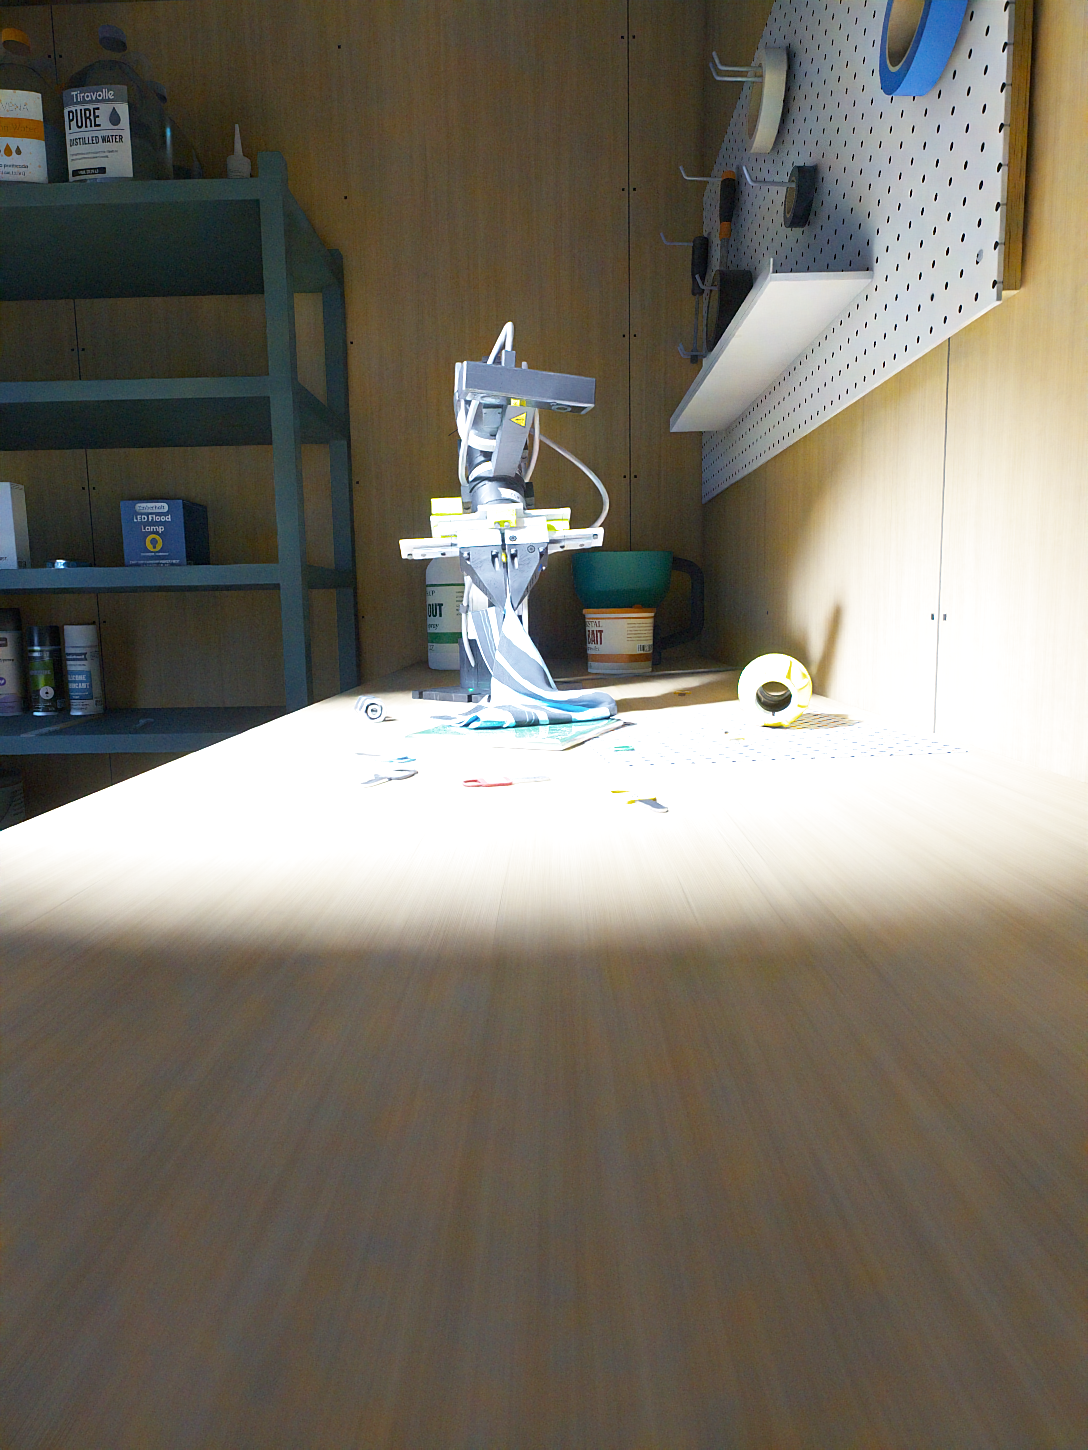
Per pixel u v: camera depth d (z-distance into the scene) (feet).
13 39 4.991
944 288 2.243
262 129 6.126
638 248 6.170
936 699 2.521
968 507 2.310
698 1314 0.465
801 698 2.556
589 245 6.174
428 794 1.783
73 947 0.995
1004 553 2.130
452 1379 0.428
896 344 2.558
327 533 6.459
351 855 1.349
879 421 2.924
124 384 4.943
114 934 1.033
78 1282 0.495
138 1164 0.600
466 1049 0.748
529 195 6.142
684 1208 0.546
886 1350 0.440
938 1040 0.749
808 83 3.371
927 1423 0.401
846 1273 0.491
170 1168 0.595
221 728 5.365
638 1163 0.591
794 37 3.549
